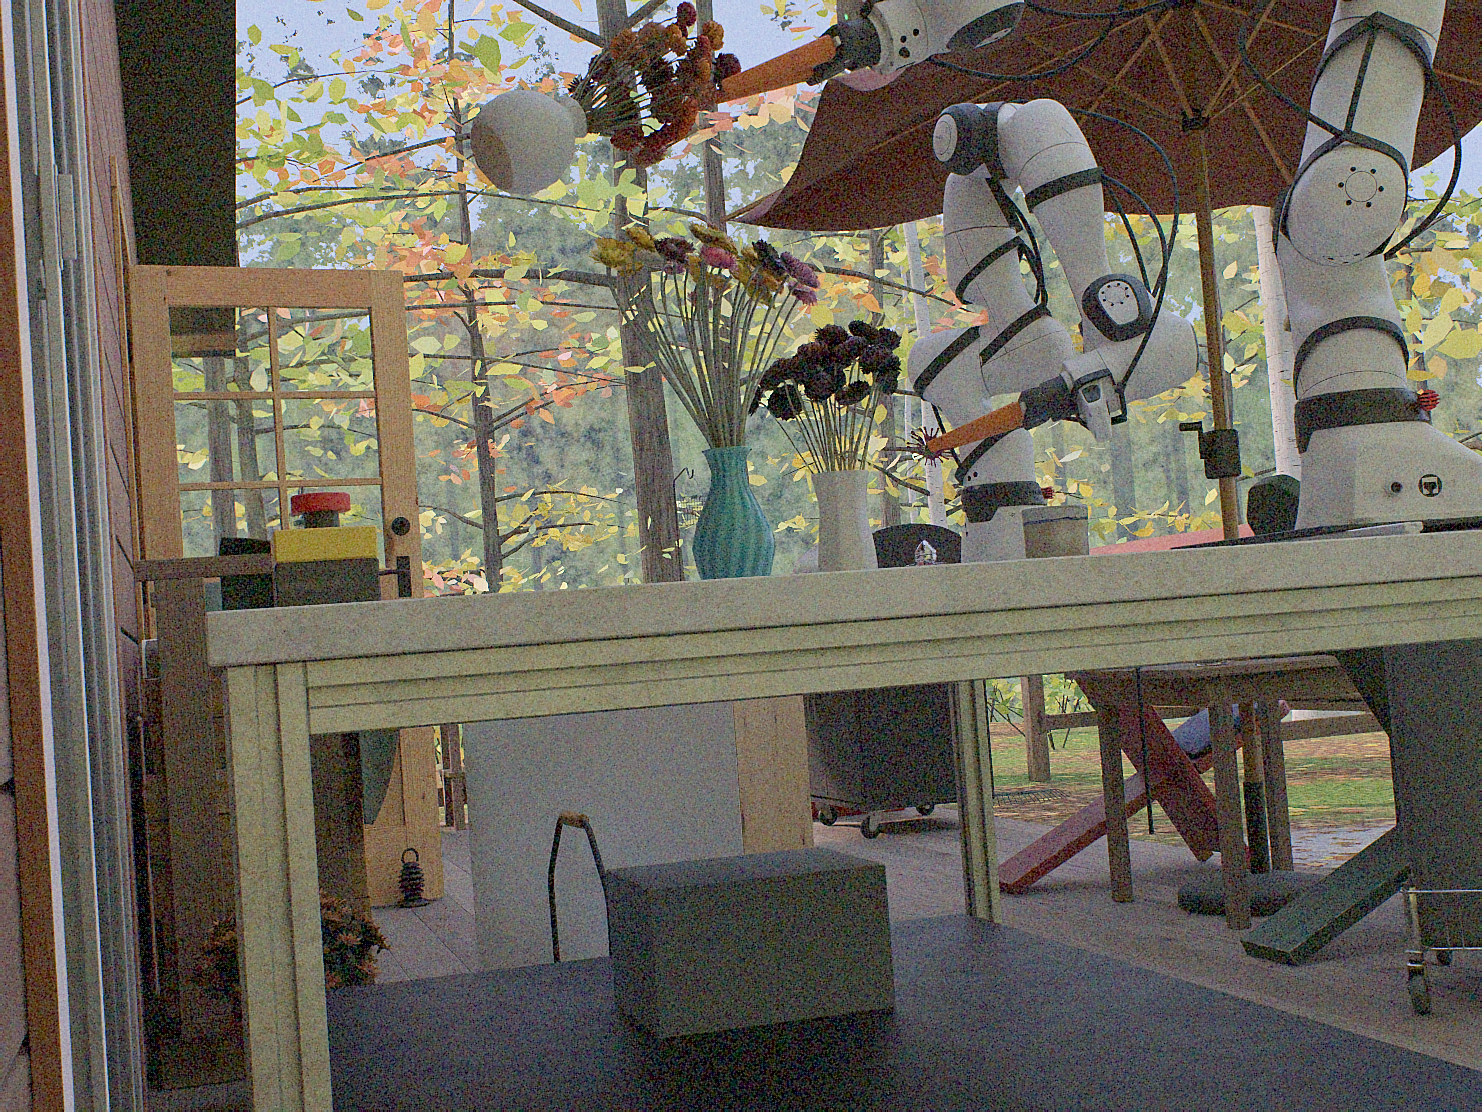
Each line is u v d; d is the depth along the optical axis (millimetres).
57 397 2128
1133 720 5214
